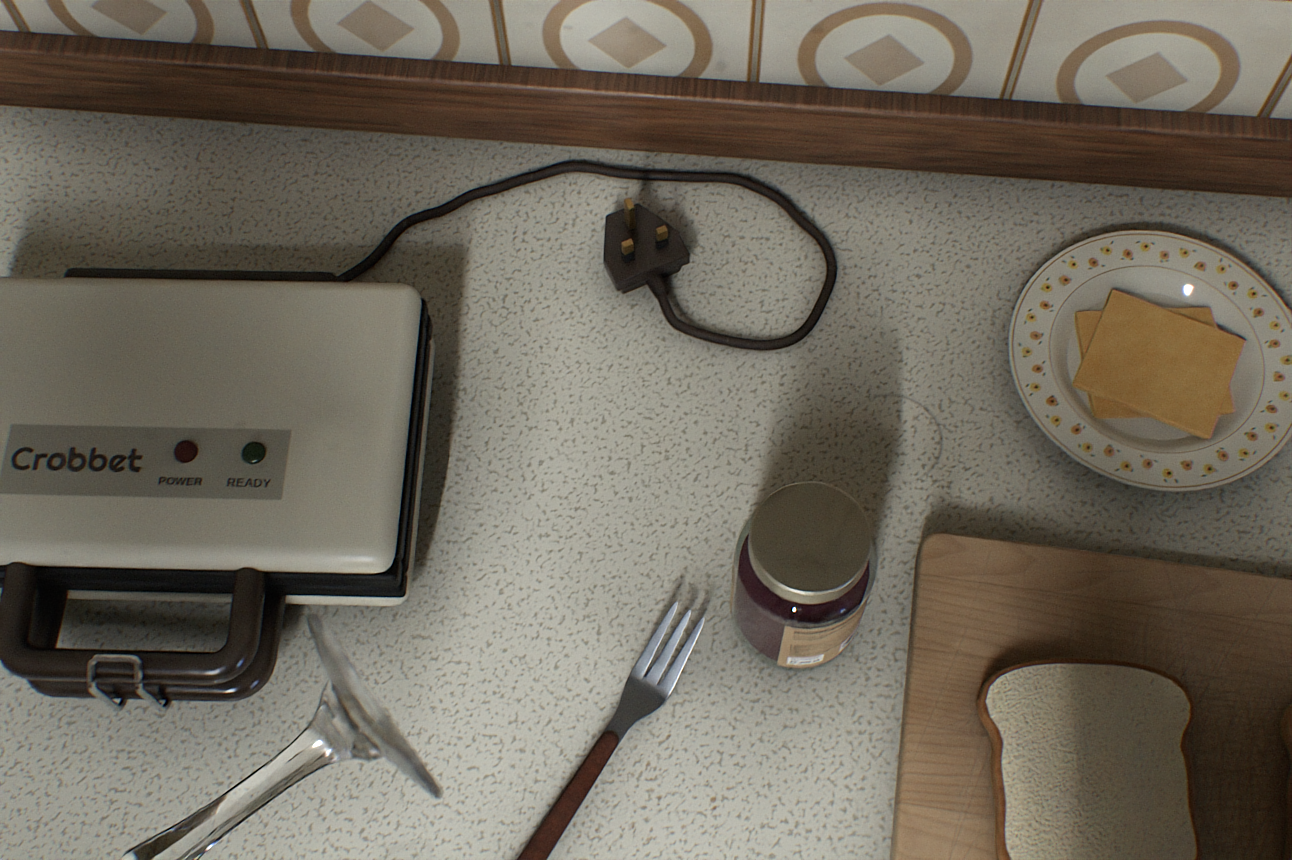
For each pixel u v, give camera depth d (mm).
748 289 949
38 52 963
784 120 946
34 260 969
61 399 829
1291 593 839
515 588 871
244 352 838
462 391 924
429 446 909
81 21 954
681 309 944
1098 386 897
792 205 966
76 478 809
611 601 867
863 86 933
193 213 981
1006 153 953
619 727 824
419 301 858
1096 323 920
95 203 986
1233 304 918
